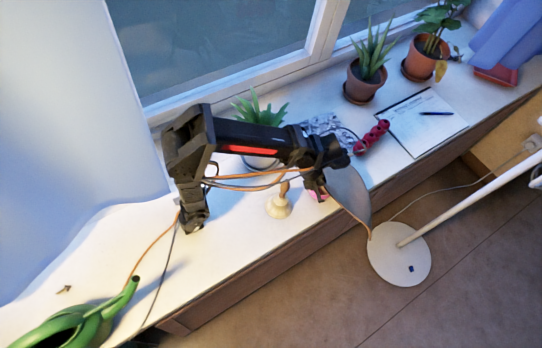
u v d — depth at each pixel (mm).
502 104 1319
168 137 591
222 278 868
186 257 882
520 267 1846
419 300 1687
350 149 1119
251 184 1009
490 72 1392
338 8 1038
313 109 1183
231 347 1481
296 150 688
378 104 1234
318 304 1617
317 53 1173
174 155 574
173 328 1059
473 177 2105
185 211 793
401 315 1640
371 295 1669
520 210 2029
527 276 1825
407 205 1946
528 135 1760
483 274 1798
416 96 1267
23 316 771
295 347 1513
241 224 945
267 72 1098
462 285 1754
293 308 1593
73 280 820
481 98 1321
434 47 1231
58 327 627
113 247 870
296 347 1514
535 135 1712
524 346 1645
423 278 1731
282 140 662
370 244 1784
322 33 1096
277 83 1177
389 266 1728
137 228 902
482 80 1374
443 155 1521
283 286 1637
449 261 1810
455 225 1922
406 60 1294
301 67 1187
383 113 1204
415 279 1720
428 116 1225
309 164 736
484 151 2009
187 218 815
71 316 658
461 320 1666
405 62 1306
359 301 1648
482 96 1327
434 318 1653
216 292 992
